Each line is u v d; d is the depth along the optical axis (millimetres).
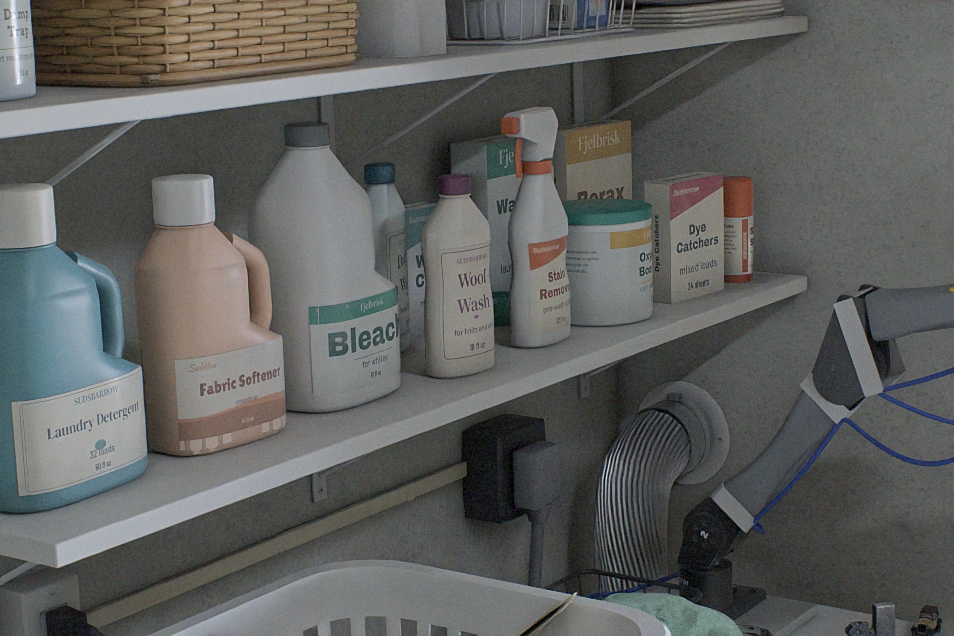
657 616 2055
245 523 2159
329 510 2278
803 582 2671
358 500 2321
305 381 1906
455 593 1765
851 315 2154
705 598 2324
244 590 2167
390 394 1987
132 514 1598
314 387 1905
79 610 1908
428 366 2053
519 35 2097
